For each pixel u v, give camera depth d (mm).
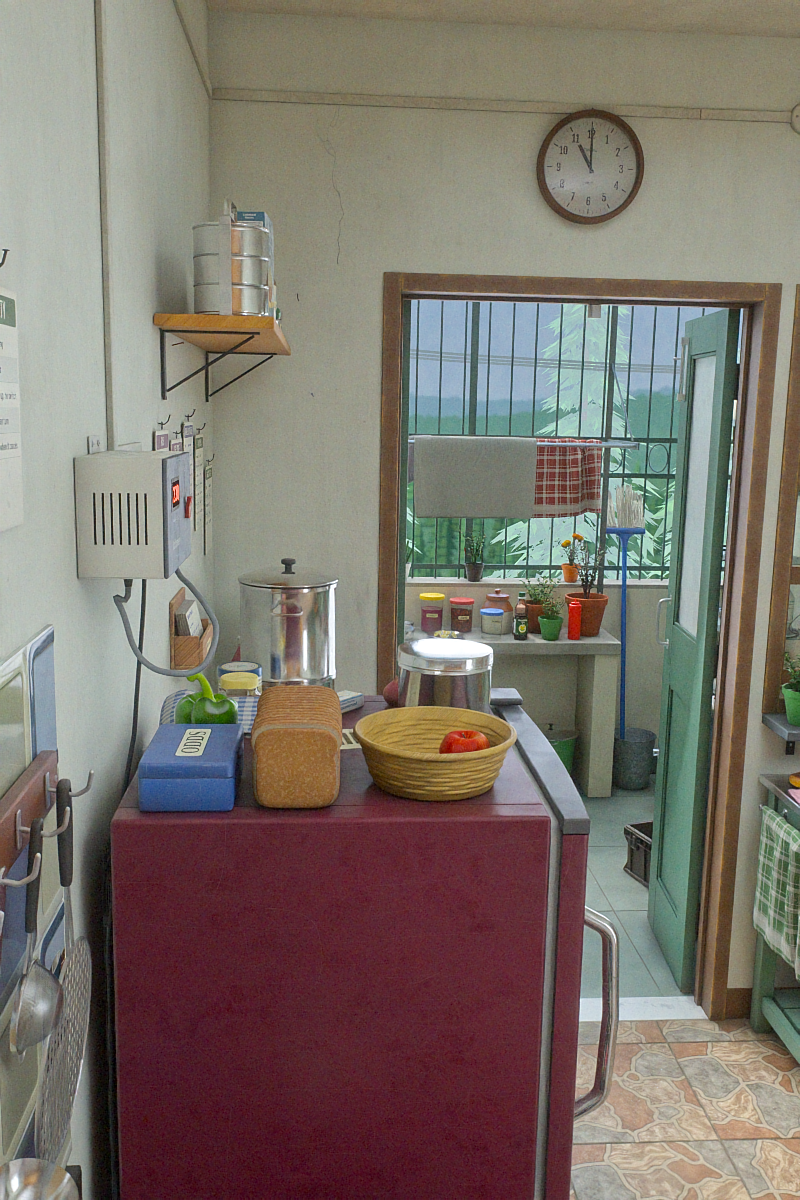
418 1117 1293
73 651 1203
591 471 4632
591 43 2605
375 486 2753
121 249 1471
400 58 2579
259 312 1790
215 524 2741
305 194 2617
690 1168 2480
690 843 3141
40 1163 893
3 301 910
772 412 2795
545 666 5057
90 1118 1316
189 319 1737
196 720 1394
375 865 1233
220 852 1217
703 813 3122
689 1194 2398
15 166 966
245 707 1634
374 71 2580
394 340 2685
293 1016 1258
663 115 2637
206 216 2528
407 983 1261
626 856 4217
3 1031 928
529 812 1251
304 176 2610
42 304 1060
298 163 2604
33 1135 1033
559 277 2687
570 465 4631
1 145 924
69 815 904
